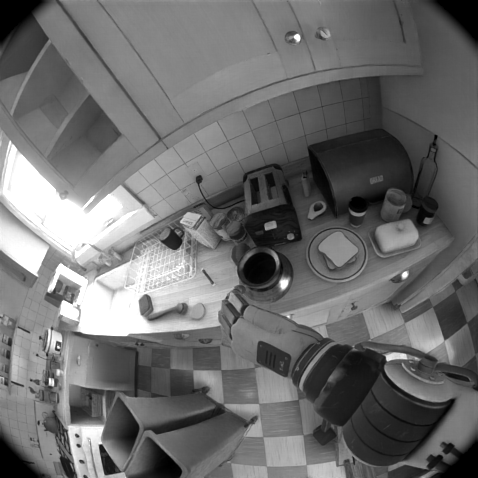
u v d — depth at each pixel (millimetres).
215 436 564
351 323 1059
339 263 474
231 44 213
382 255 437
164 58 217
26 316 827
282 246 636
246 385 1100
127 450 406
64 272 1024
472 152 157
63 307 891
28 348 695
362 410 69
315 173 671
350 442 54
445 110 185
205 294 658
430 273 514
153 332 651
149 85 253
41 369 718
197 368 1324
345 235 536
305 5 123
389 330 885
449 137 225
